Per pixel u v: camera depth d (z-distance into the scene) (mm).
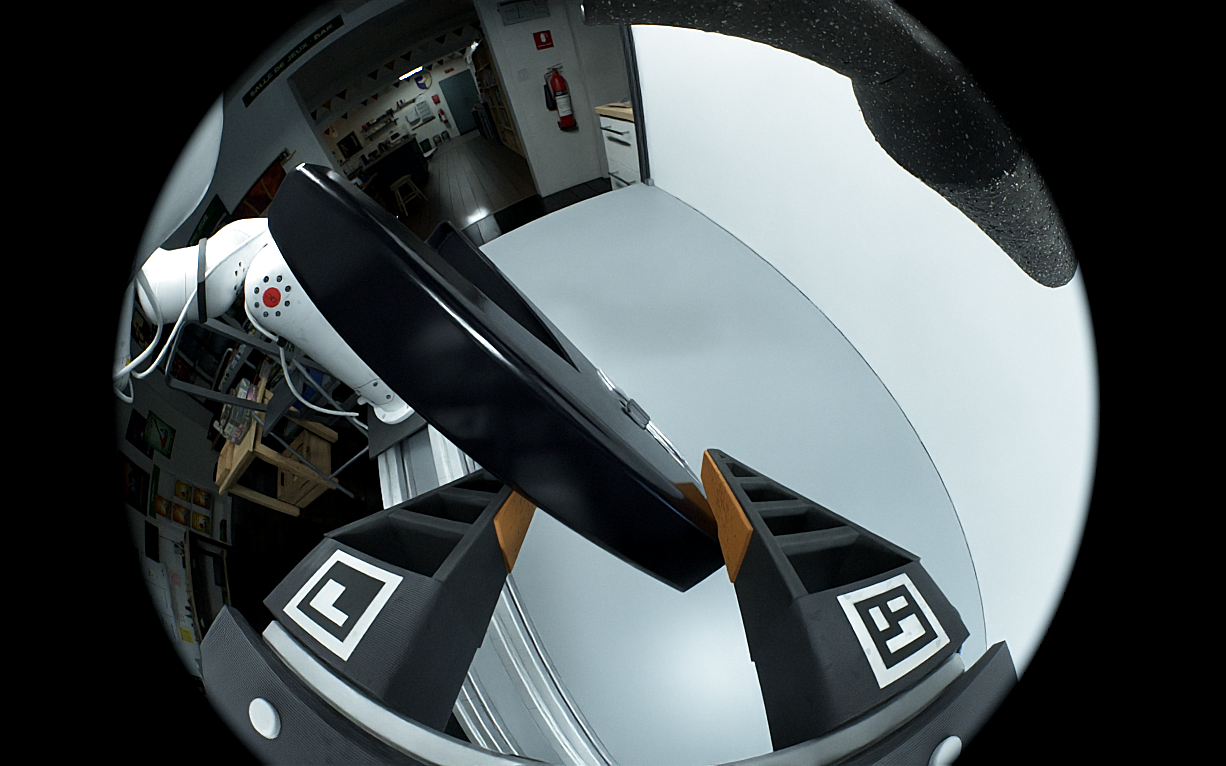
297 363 765
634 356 430
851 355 375
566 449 59
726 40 193
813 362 381
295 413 1004
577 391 63
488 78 2195
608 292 494
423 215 2760
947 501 241
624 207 621
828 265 353
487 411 55
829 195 276
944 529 226
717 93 303
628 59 357
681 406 386
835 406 347
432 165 4308
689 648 258
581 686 252
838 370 369
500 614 268
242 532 1291
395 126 4630
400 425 389
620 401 110
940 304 194
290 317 192
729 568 61
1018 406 103
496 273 114
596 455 60
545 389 55
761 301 442
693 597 285
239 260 125
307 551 1154
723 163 419
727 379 392
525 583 317
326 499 1295
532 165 1966
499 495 66
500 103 2474
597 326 464
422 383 52
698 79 305
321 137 871
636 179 1047
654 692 239
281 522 1273
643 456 66
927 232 166
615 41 1140
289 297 179
